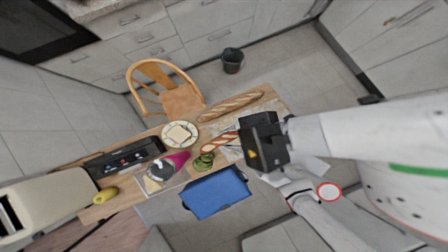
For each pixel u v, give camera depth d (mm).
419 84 1098
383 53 1173
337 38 1401
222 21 1005
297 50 1540
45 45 683
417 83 1104
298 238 1066
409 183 88
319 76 1513
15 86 631
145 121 1479
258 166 104
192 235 1378
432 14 862
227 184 535
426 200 86
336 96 1493
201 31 1018
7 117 538
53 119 685
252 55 1537
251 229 1380
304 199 420
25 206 348
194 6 809
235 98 513
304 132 120
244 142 117
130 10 694
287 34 1556
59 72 877
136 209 1399
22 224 339
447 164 69
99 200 467
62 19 610
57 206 395
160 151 485
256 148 101
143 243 1163
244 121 202
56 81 844
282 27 1399
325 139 111
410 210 99
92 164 474
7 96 581
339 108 1481
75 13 616
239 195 532
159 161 336
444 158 69
